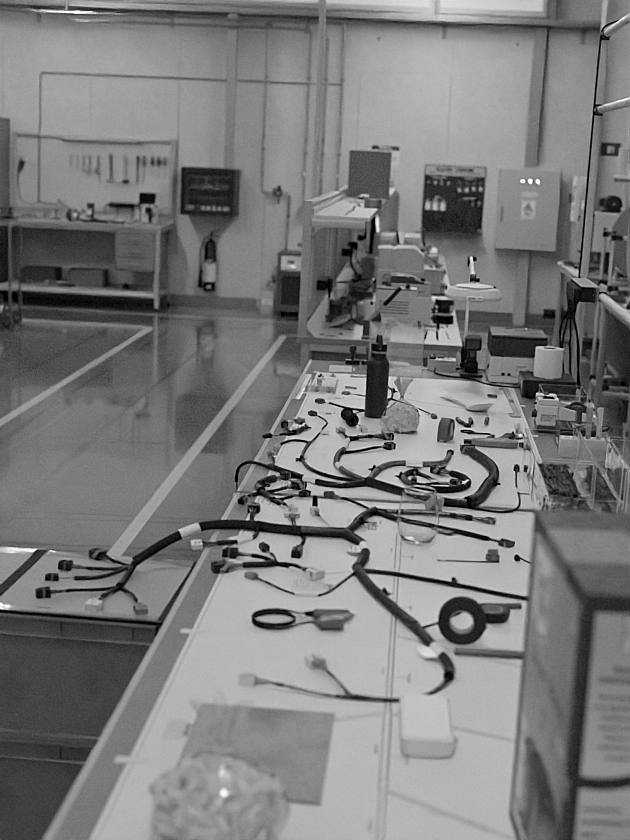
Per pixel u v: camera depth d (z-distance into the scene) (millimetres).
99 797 1702
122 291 13950
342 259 9423
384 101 14057
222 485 6951
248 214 14410
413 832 1649
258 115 14192
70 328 12463
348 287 8878
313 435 3923
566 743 1371
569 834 1364
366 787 1761
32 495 6583
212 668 2137
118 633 2627
